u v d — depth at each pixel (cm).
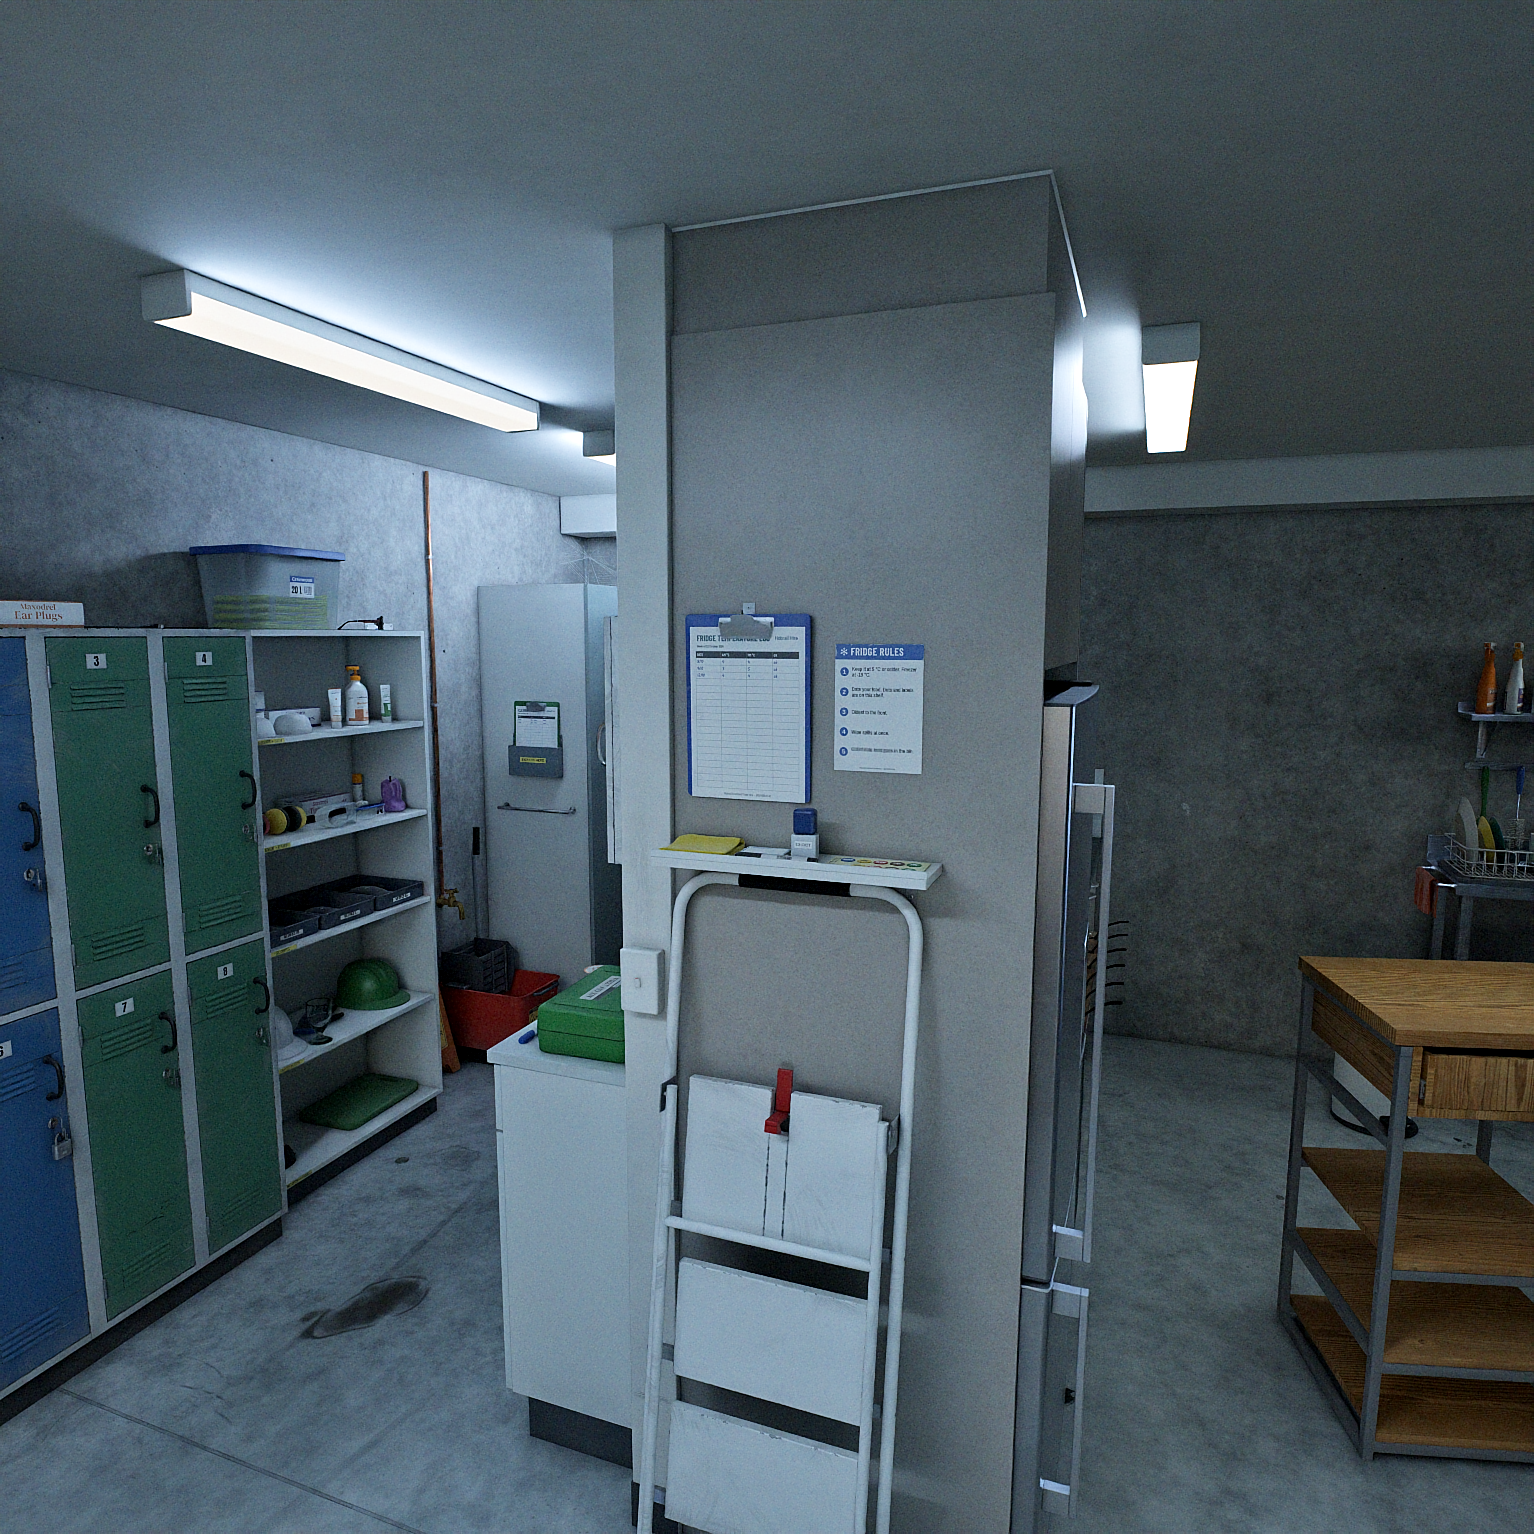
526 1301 224.8
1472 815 371.0
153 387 281.8
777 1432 174.4
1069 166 149.9
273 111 133.7
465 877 451.3
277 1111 299.6
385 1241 304.0
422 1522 206.3
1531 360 252.0
